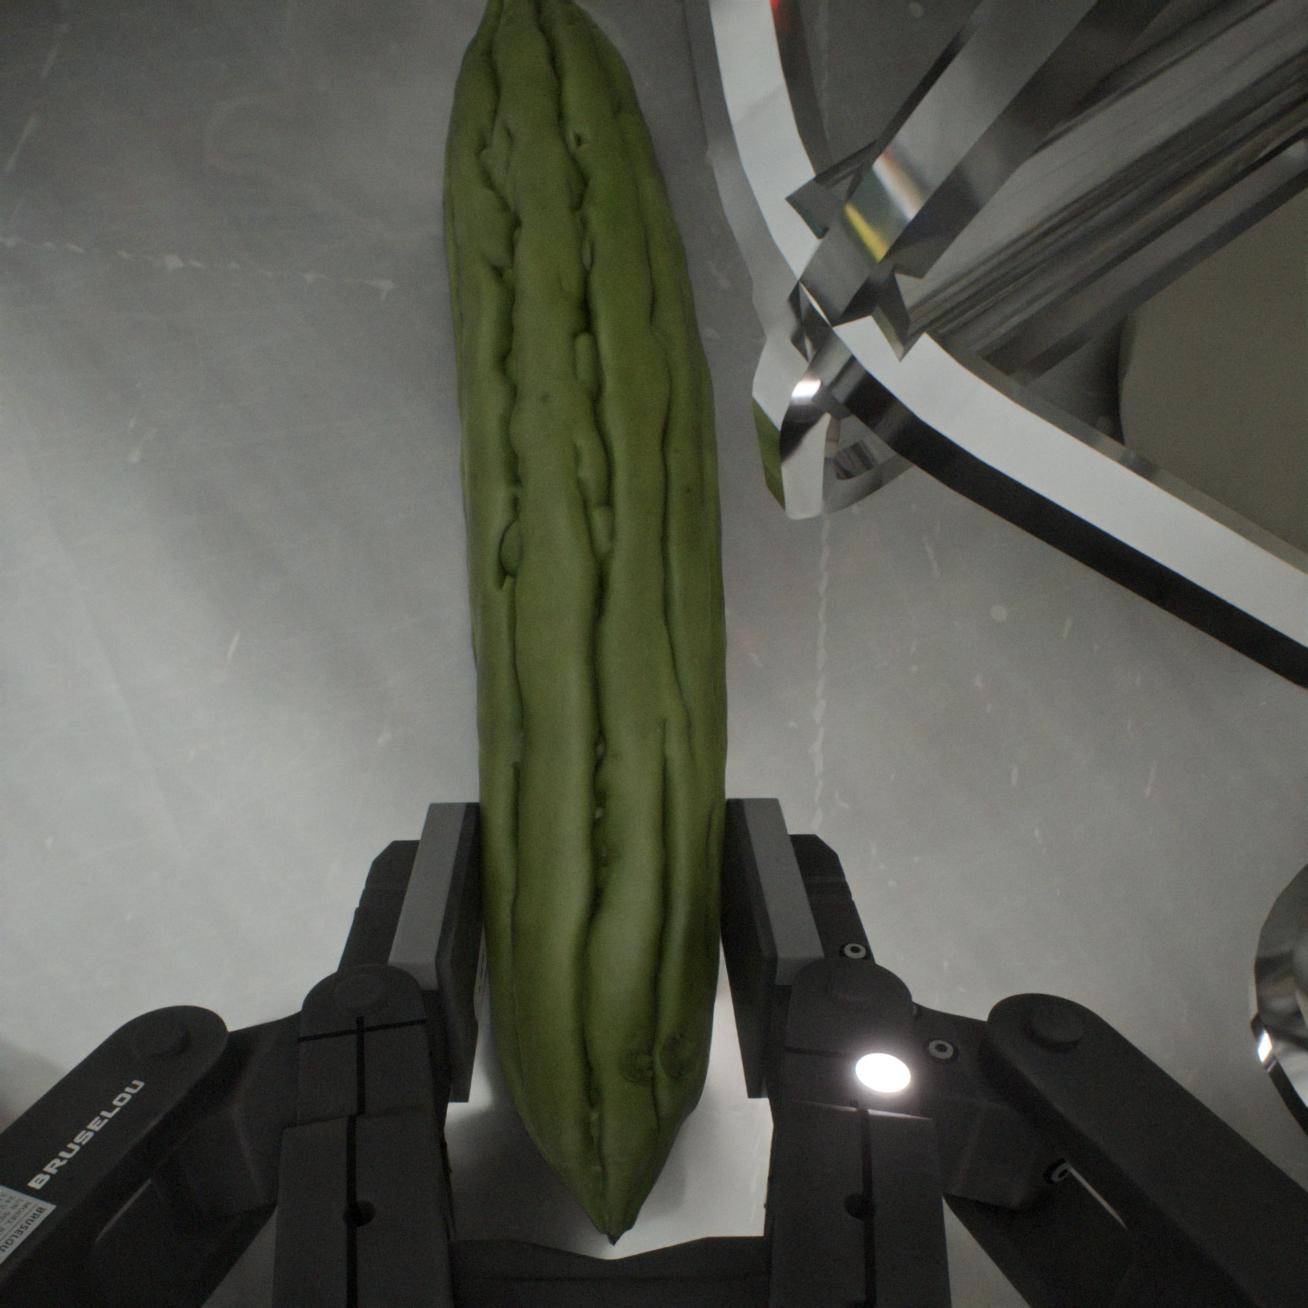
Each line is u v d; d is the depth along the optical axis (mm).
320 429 155
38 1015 138
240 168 157
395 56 165
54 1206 80
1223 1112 179
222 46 158
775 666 169
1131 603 186
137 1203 105
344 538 155
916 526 178
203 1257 99
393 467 157
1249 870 186
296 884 148
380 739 153
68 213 150
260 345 155
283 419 154
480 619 130
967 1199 105
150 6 156
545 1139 129
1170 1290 81
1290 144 53
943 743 174
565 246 126
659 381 127
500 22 144
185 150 155
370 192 161
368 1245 72
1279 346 155
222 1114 95
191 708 147
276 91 160
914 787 172
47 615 144
